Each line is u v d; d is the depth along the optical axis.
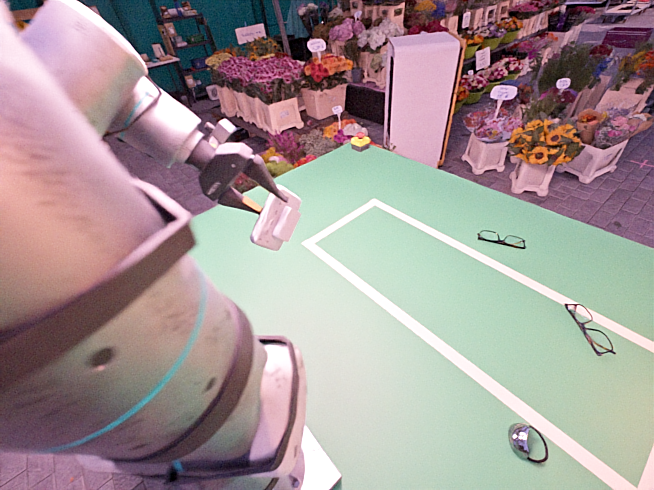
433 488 0.532
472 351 0.706
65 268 0.077
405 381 0.671
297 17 5.541
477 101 4.247
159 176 3.528
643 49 2.615
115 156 4.097
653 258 0.852
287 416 0.250
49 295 0.075
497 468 0.544
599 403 0.603
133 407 0.115
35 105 0.072
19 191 0.066
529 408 0.608
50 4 0.302
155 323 0.110
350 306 0.833
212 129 0.527
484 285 0.841
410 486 0.537
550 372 0.655
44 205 0.071
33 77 0.075
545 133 2.296
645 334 0.696
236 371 0.171
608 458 0.539
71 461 1.427
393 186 1.252
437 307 0.803
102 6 4.591
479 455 0.560
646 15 7.316
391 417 0.621
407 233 1.031
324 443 0.599
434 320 0.776
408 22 3.960
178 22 5.279
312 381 0.691
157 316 0.110
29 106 0.070
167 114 0.431
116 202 0.094
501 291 0.821
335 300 0.853
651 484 0.508
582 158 2.604
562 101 2.783
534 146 2.242
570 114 3.323
